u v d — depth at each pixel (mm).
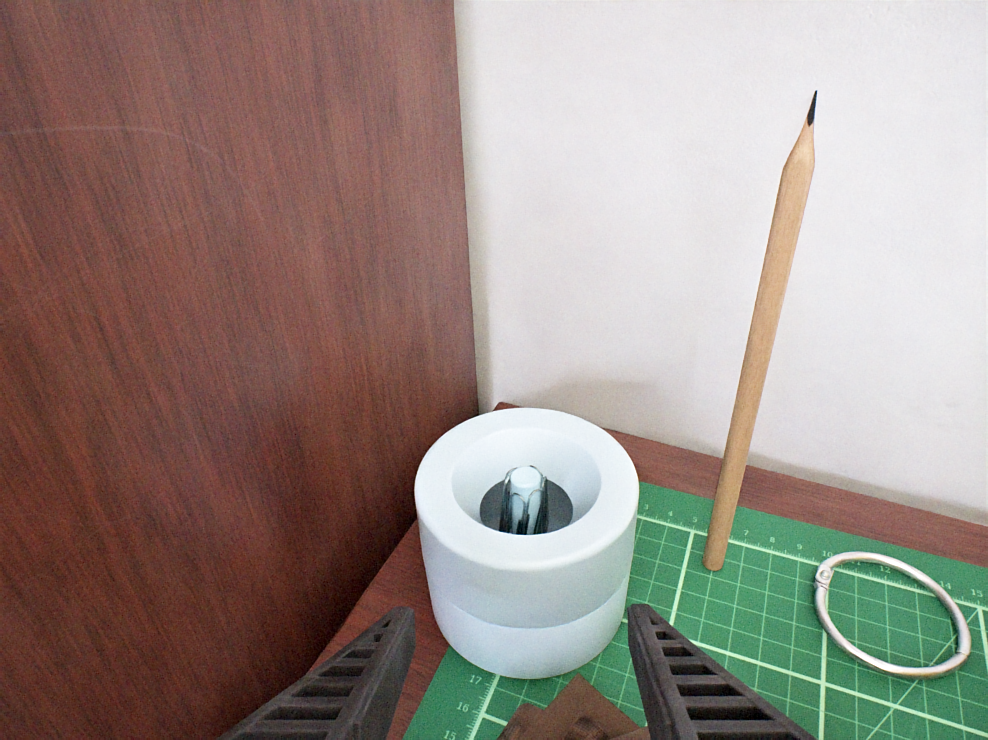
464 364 341
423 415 311
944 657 238
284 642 249
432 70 257
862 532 286
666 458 325
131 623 181
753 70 252
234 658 224
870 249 268
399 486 305
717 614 255
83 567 164
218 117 172
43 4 129
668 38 258
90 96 141
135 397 167
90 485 161
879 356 289
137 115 152
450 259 303
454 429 251
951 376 281
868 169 254
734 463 238
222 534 206
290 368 218
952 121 235
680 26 254
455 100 277
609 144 289
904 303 274
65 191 141
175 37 156
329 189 217
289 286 210
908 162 247
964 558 274
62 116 137
